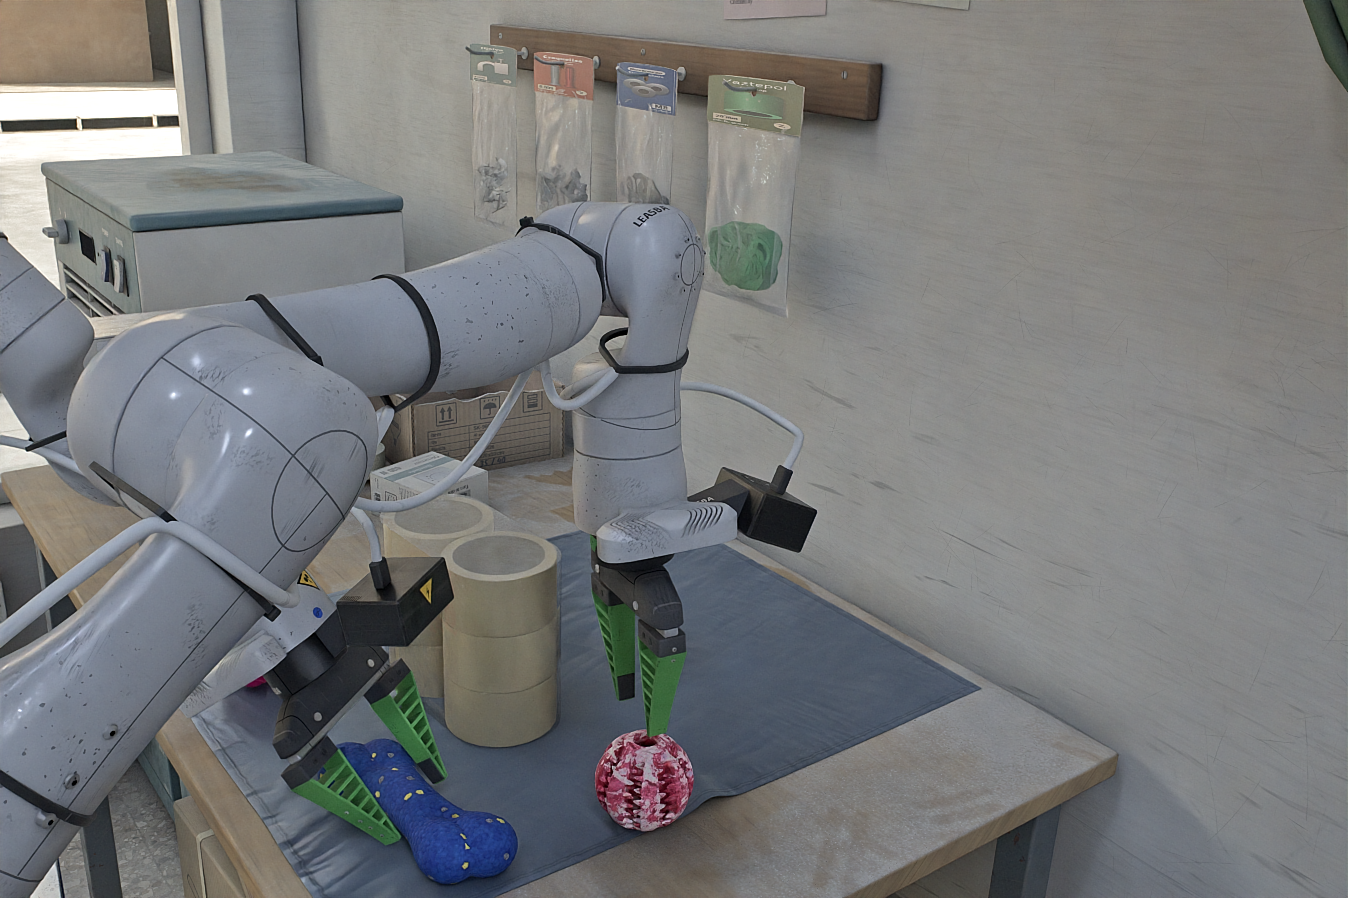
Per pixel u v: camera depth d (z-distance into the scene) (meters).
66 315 0.793
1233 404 0.901
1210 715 0.963
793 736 1.016
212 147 2.228
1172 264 0.919
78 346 0.794
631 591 0.818
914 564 1.190
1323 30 0.721
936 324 1.113
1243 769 0.948
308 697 0.836
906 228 1.121
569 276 0.686
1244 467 0.903
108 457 0.504
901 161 1.111
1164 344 0.936
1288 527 0.884
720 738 1.009
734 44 1.261
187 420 0.487
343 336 0.601
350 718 1.018
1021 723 1.047
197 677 0.502
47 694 0.450
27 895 0.468
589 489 0.799
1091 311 0.982
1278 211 0.849
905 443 1.171
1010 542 1.091
